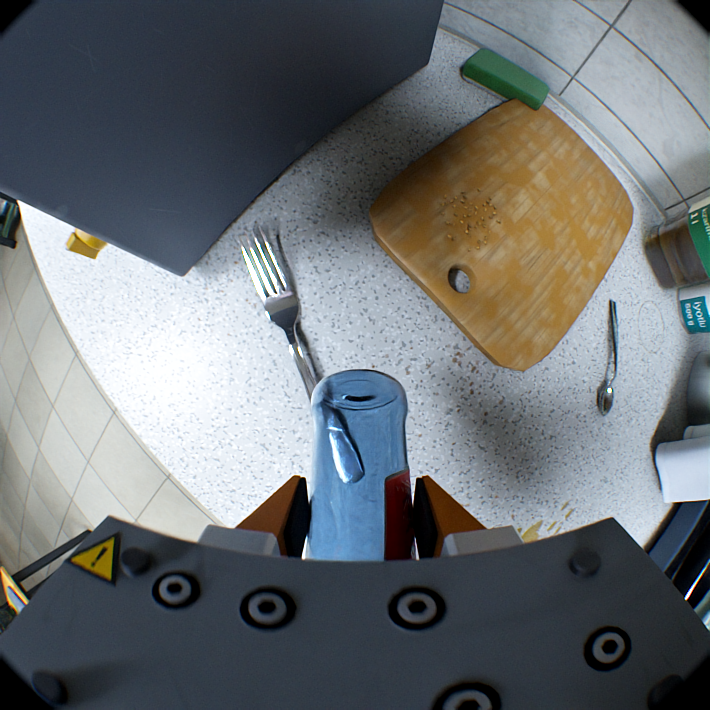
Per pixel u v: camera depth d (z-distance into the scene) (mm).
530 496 223
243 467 225
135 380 228
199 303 230
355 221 232
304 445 225
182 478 224
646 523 218
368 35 137
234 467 225
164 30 55
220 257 231
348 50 141
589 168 219
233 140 147
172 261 185
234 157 160
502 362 212
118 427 1119
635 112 160
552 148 219
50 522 1092
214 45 80
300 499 86
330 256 231
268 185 233
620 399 225
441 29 240
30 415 1120
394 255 217
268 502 80
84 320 230
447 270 215
